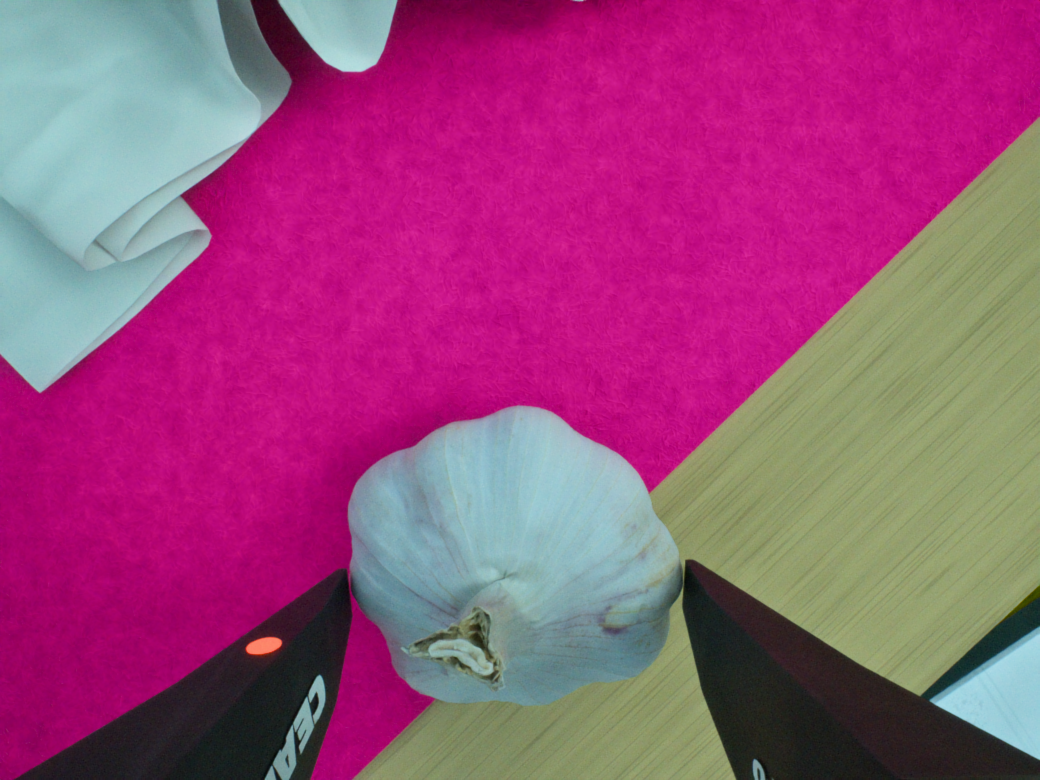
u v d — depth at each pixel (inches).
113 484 5.84
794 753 3.33
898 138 5.75
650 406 5.88
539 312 5.79
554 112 5.67
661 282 5.79
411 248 5.73
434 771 6.23
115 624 5.92
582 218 5.74
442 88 5.64
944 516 6.13
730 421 6.04
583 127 5.68
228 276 5.73
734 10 5.66
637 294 5.79
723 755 6.26
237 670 3.47
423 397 5.83
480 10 5.60
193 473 5.84
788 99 5.71
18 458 5.81
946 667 6.26
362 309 5.76
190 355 5.77
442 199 5.71
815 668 3.37
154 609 5.92
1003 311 6.01
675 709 6.22
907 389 6.05
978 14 5.69
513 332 5.80
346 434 5.84
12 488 5.83
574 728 6.22
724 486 6.08
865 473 6.09
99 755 2.84
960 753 2.73
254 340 5.77
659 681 6.20
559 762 6.24
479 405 5.84
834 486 6.10
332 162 5.67
